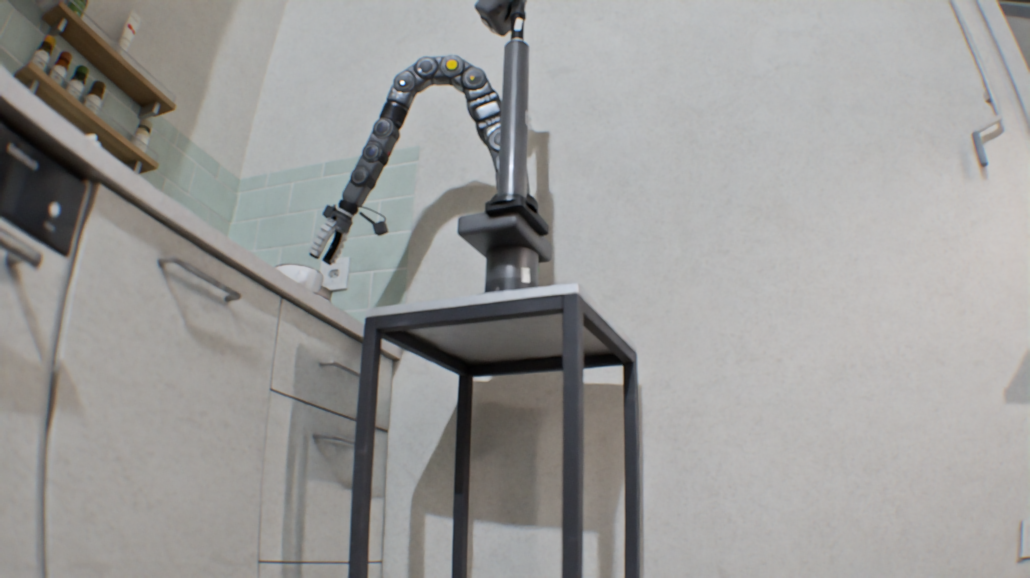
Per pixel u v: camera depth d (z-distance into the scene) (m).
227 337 1.011
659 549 1.272
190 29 1.707
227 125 1.893
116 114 1.429
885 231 1.359
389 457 1.499
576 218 1.579
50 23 1.149
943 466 1.154
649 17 1.732
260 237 1.831
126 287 0.803
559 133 1.675
